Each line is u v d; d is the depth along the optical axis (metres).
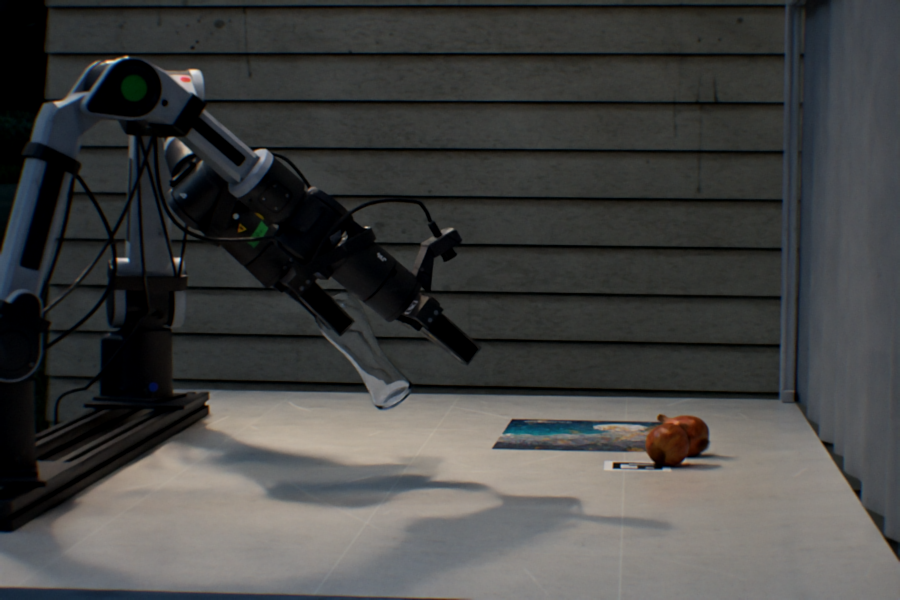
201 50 4.622
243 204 2.414
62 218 4.689
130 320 2.703
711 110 4.483
